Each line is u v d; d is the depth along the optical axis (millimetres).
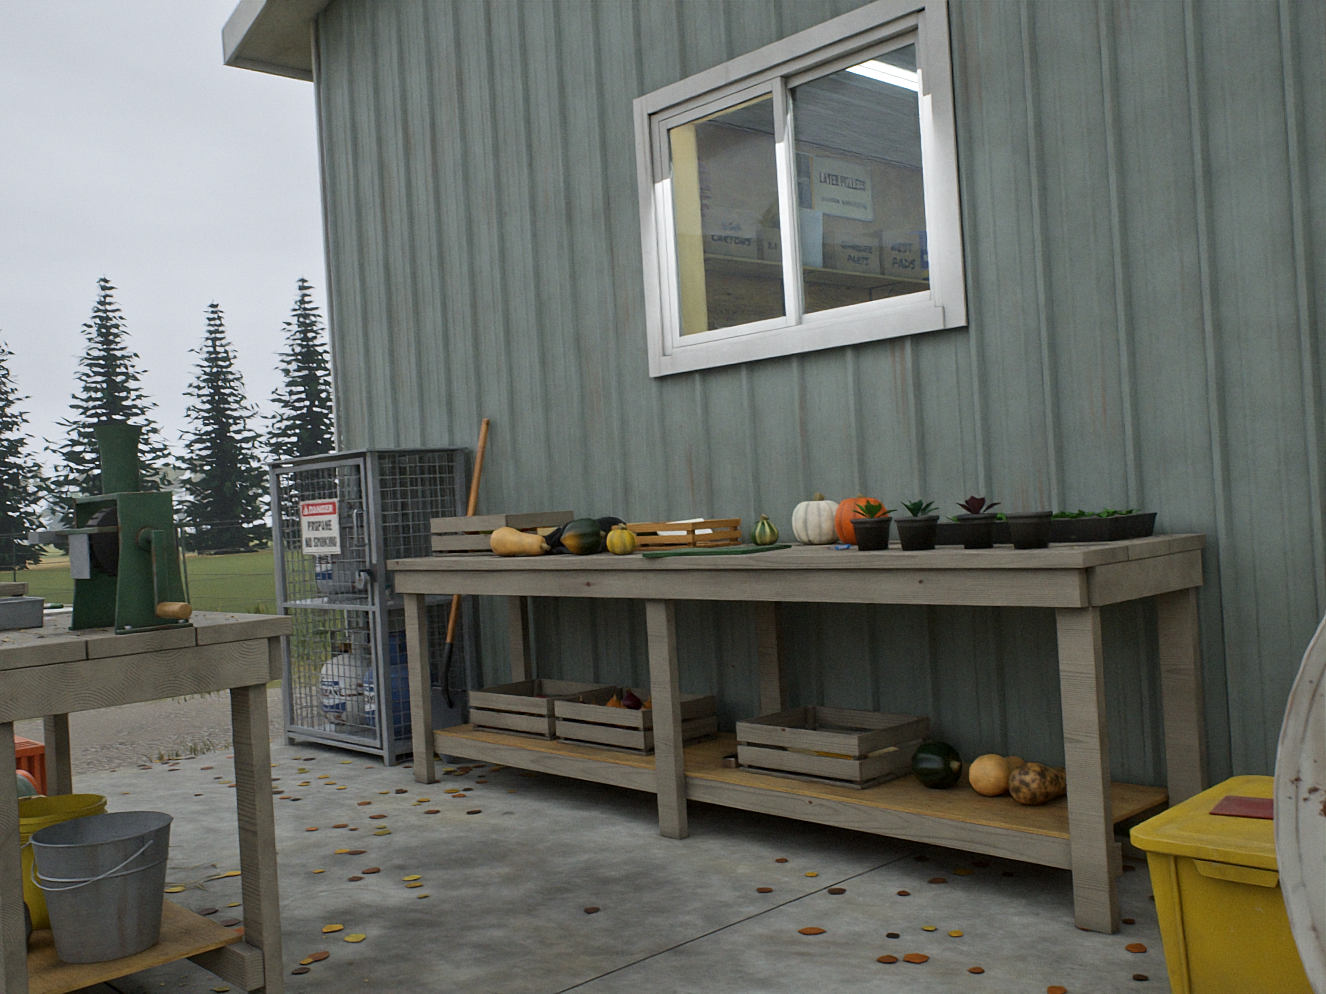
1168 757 3235
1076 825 2892
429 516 5465
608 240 4876
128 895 2485
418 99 5800
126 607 2376
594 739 4323
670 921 3115
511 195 5322
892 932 2944
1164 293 3308
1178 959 2314
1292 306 3079
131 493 2392
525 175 5217
